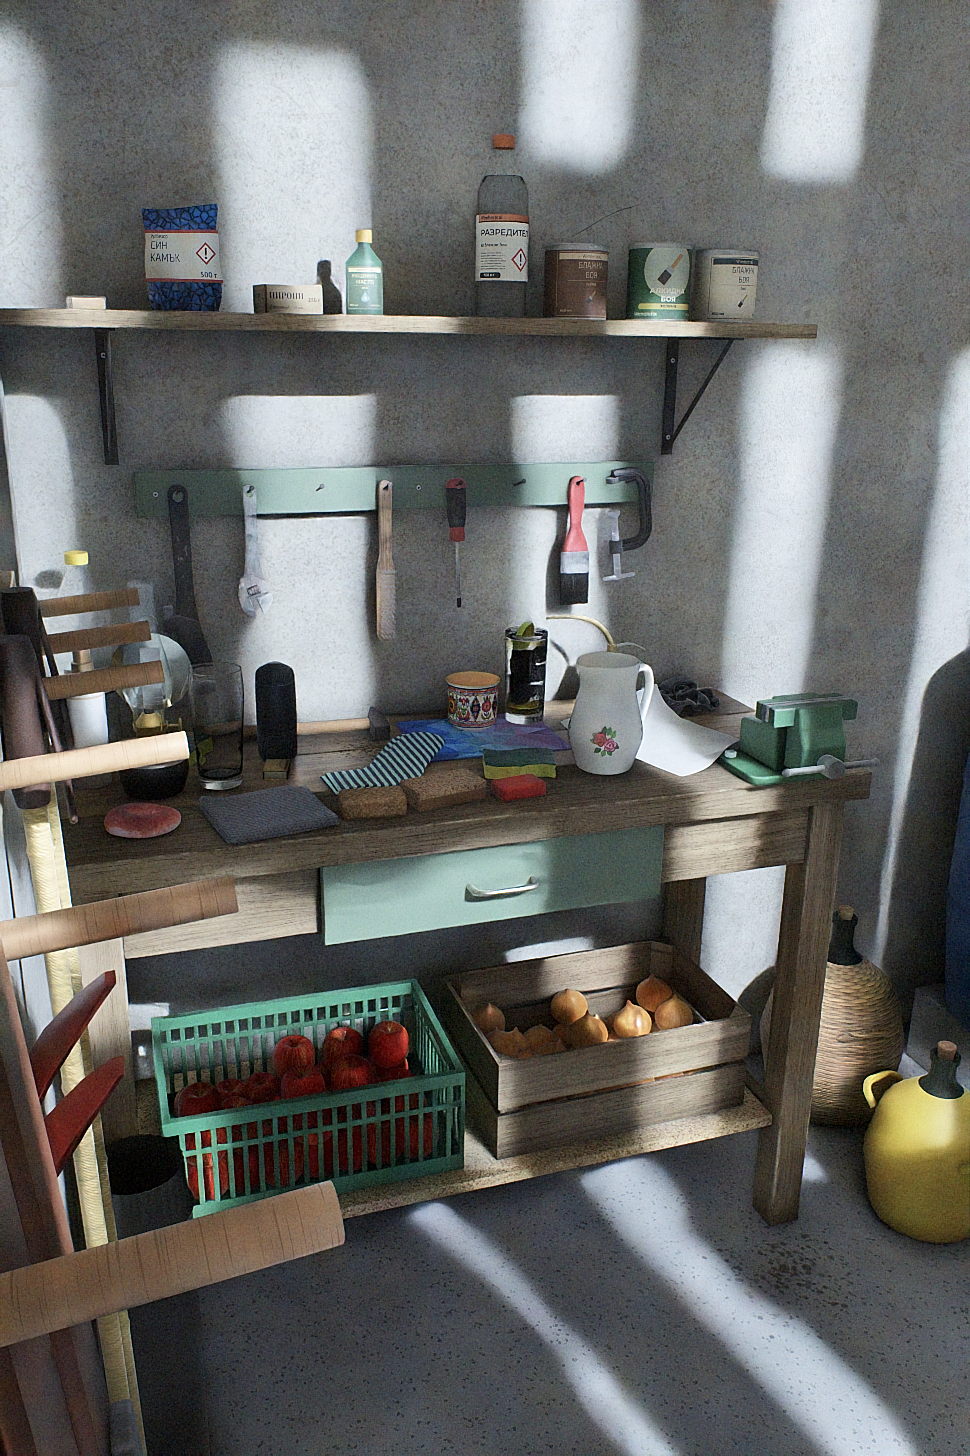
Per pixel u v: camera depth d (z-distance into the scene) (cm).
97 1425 51.5
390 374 193.5
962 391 229.6
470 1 181.0
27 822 80.5
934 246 218.5
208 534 191.7
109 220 174.0
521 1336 186.8
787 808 180.8
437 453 199.9
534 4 184.1
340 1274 198.6
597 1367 181.3
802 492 224.8
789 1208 210.7
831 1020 229.6
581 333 175.5
